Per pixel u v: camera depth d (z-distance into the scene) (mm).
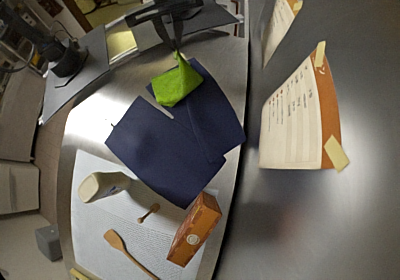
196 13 404
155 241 298
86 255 266
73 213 297
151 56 403
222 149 341
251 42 426
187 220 251
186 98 349
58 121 1176
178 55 265
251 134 322
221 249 335
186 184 329
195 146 347
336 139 80
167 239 301
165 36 222
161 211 317
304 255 74
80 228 288
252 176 263
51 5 428
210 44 415
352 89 64
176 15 200
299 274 65
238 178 366
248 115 375
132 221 307
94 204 310
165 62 398
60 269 431
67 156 334
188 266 285
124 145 341
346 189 61
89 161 334
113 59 371
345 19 51
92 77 349
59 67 293
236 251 224
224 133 355
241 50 413
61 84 338
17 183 605
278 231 127
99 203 312
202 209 202
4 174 425
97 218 302
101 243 285
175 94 350
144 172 332
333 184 75
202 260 290
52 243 528
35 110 1004
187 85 315
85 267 252
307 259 68
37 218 793
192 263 287
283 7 165
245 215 244
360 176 52
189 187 328
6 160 539
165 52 406
